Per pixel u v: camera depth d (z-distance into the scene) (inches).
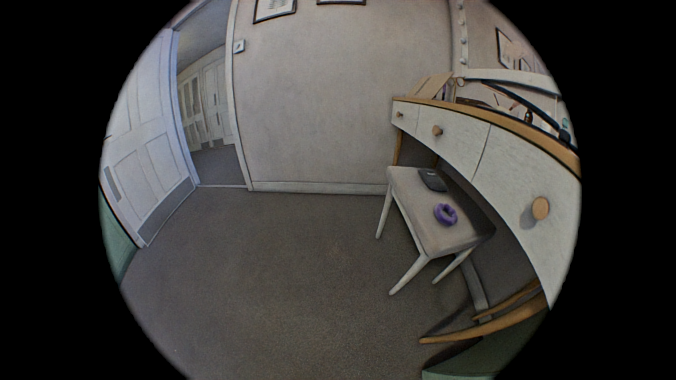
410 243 31.10
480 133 8.13
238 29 15.99
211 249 26.02
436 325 14.83
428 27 16.18
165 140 26.61
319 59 24.95
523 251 8.91
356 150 38.80
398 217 38.34
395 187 20.33
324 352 13.17
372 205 42.42
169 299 11.04
